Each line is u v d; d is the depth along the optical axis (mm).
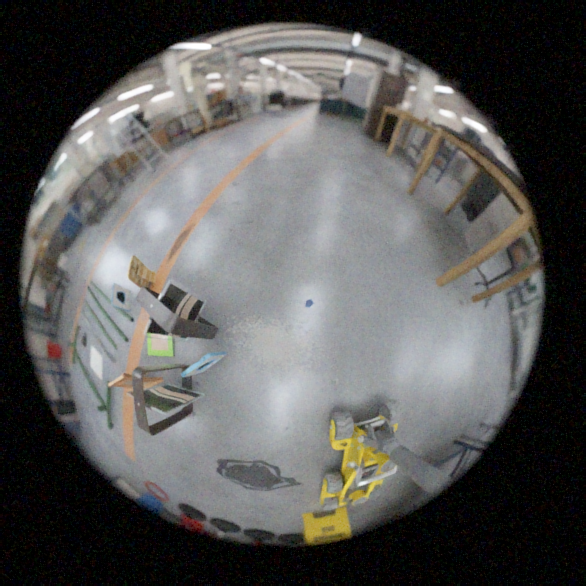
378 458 215
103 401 375
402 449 167
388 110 1016
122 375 324
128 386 396
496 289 353
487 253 271
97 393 383
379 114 1305
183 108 1832
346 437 350
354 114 3020
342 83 1498
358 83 1278
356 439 335
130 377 358
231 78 2119
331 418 459
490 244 246
